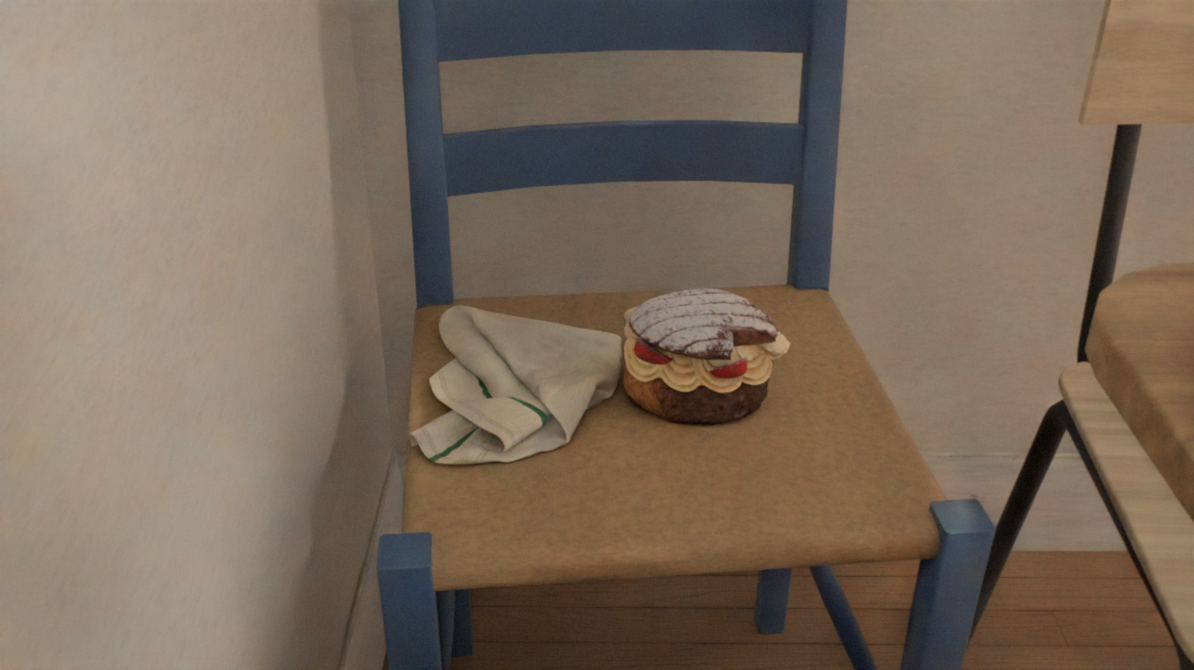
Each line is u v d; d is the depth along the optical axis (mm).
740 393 915
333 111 1084
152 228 641
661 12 1042
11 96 485
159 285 653
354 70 1177
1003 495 1445
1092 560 1477
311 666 1015
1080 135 1215
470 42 1024
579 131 1072
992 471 1429
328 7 1060
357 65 1177
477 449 879
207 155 732
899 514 839
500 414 911
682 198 1251
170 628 674
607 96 1194
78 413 551
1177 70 922
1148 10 895
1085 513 1459
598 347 1002
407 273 1298
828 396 969
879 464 890
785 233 1272
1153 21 899
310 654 1012
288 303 929
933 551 829
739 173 1101
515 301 1103
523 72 1181
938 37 1162
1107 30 900
